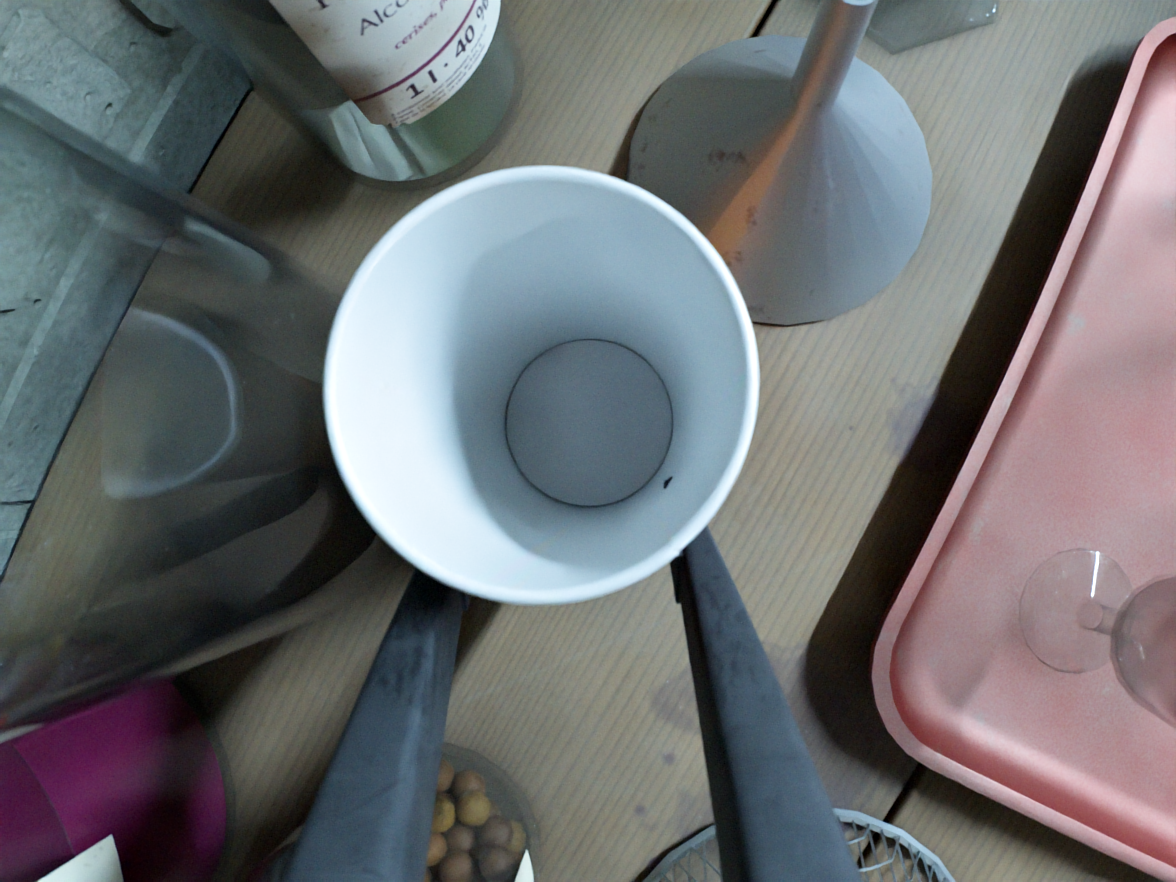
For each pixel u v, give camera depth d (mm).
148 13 231
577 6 255
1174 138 230
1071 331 232
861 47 245
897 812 233
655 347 217
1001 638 230
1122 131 217
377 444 151
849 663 237
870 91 214
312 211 261
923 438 237
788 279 228
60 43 207
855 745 235
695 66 239
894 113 222
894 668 223
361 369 147
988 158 239
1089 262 231
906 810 232
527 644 247
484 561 147
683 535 129
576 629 246
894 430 239
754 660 137
